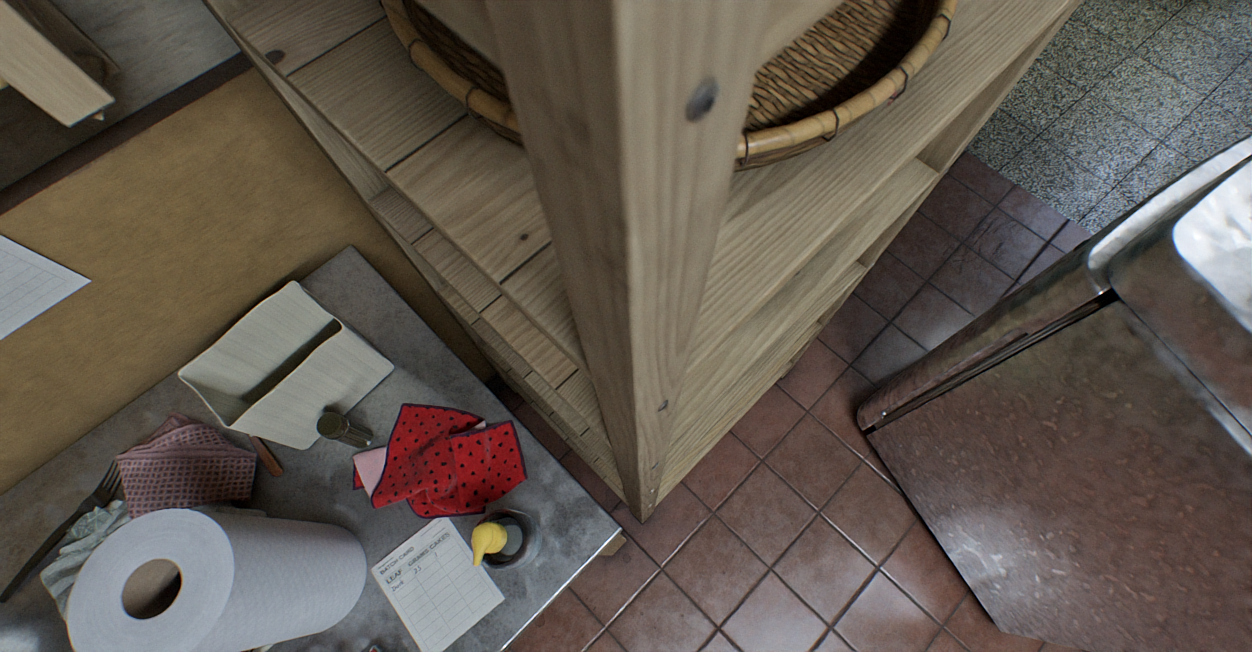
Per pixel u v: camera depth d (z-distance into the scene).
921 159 0.740
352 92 0.445
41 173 0.497
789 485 1.490
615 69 0.096
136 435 0.707
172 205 0.595
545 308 0.376
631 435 0.406
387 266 0.903
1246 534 0.690
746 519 1.458
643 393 0.293
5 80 0.263
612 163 0.122
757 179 0.415
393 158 0.422
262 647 0.621
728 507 1.469
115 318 0.635
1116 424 0.783
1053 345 0.817
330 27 0.471
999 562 1.198
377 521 0.670
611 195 0.134
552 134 0.134
